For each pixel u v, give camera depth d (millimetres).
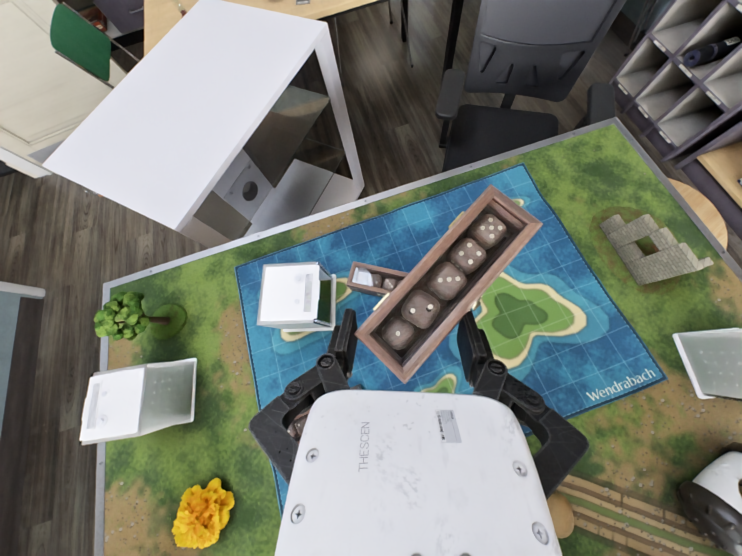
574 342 455
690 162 1454
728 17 1189
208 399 480
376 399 126
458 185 575
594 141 580
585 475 398
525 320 473
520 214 190
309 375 153
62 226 1761
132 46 2328
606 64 1797
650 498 383
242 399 475
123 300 437
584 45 972
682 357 434
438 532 84
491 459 102
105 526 430
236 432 458
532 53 1051
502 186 560
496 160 585
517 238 187
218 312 530
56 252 1698
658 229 419
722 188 1360
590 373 438
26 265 1687
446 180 581
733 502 323
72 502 1237
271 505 420
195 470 445
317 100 1920
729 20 1208
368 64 1992
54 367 1455
